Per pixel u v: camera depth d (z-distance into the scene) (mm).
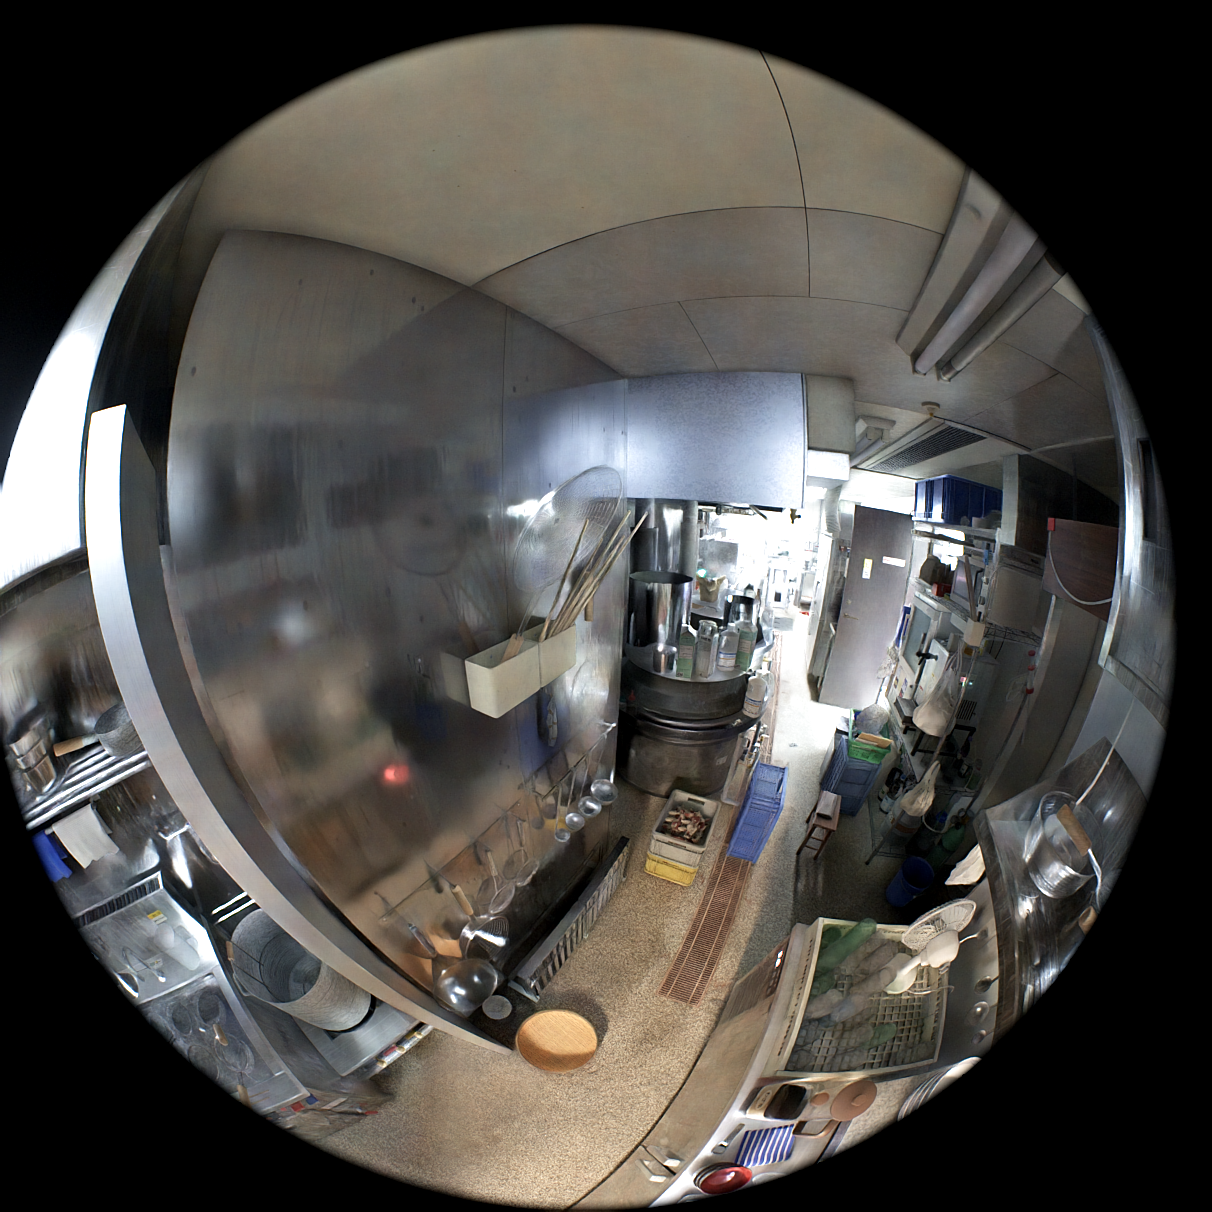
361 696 487
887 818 1456
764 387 850
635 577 2444
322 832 418
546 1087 507
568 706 1076
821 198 150
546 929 1257
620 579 1252
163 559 470
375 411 416
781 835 1803
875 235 168
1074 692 521
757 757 2209
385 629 514
